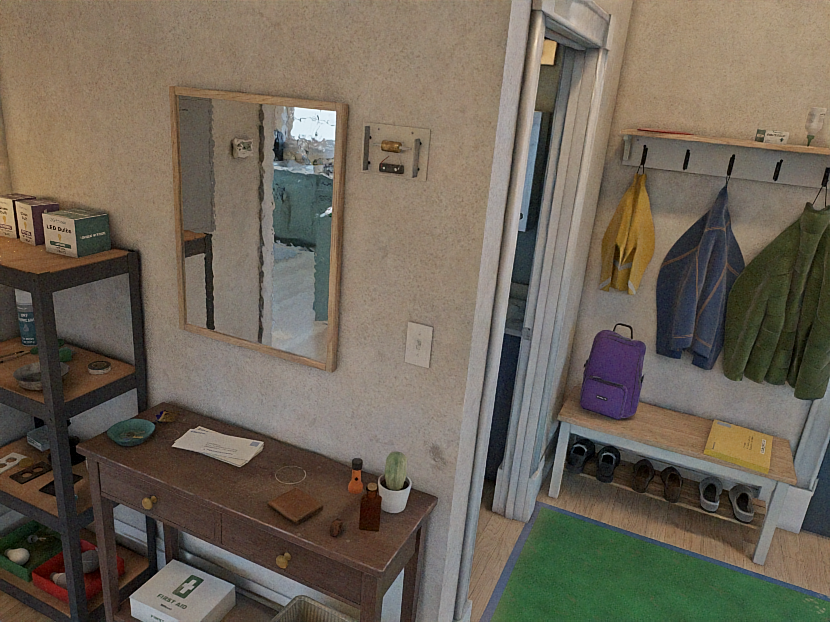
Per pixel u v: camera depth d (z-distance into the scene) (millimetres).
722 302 2842
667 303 3009
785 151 2635
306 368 1830
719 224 2733
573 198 2440
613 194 2985
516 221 1694
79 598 2050
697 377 3046
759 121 2661
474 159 1455
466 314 1568
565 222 2477
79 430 2374
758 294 2731
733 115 2695
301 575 1592
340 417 1826
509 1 1332
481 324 1633
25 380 1926
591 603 2481
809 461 2921
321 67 1556
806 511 2998
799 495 2964
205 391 2033
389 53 1473
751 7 2569
